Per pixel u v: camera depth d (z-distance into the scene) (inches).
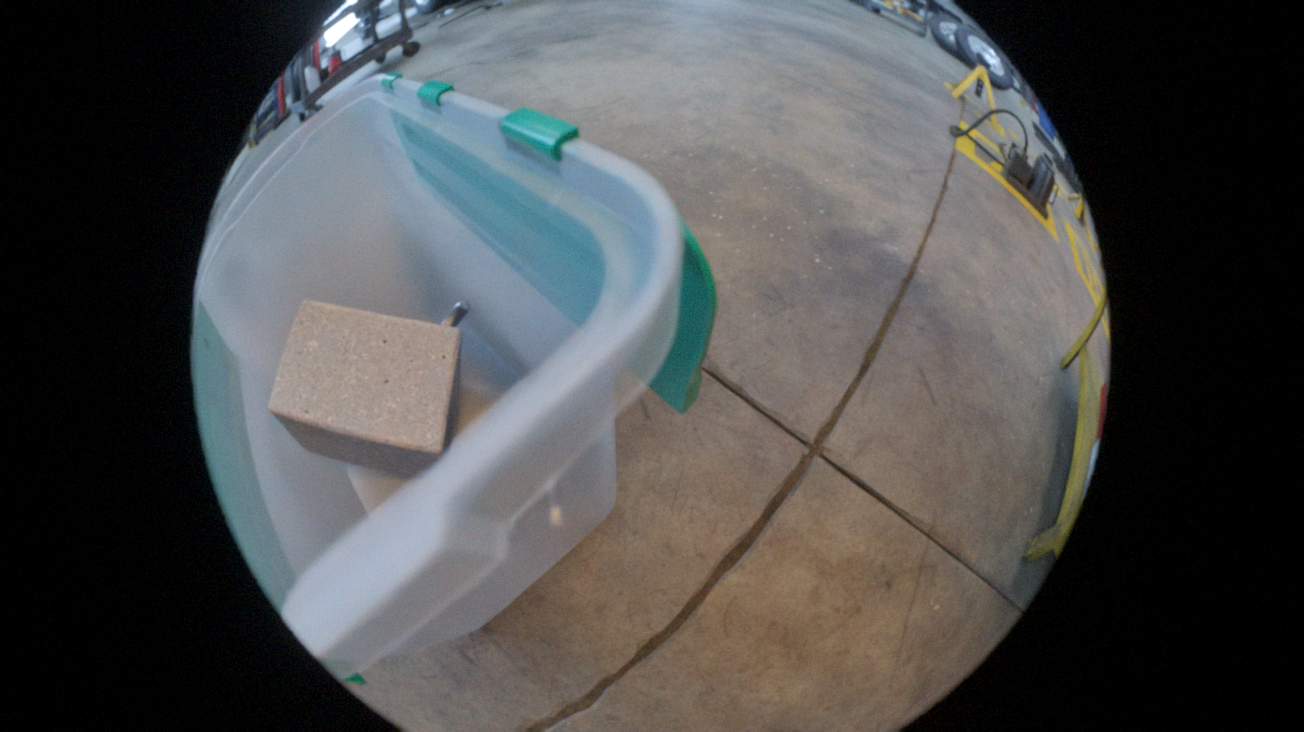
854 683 11.91
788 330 22.37
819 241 26.17
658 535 16.86
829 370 21.00
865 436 18.94
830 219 27.45
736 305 23.30
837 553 15.95
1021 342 21.70
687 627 14.57
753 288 23.95
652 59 45.38
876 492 17.40
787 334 22.23
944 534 15.62
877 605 14.23
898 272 24.84
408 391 13.53
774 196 28.66
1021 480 16.25
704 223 26.94
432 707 10.76
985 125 47.56
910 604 13.89
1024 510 15.07
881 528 16.35
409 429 12.85
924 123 40.11
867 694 11.25
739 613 14.81
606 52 47.82
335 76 48.58
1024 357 20.99
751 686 12.72
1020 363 20.75
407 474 15.87
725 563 16.17
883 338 22.12
